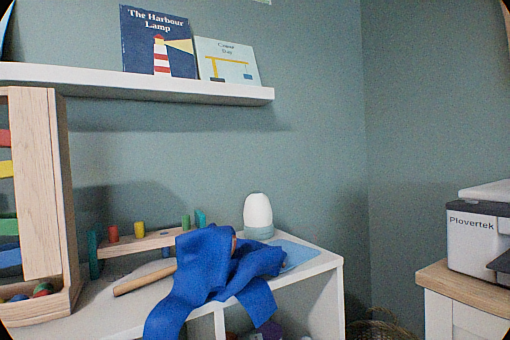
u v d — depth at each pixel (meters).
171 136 0.708
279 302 0.777
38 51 0.561
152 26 0.659
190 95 0.652
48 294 0.375
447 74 0.813
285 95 0.902
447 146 0.829
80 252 0.604
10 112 0.358
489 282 0.433
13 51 0.537
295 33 0.923
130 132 0.657
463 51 0.768
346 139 1.059
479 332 0.401
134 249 0.528
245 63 0.780
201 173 0.752
